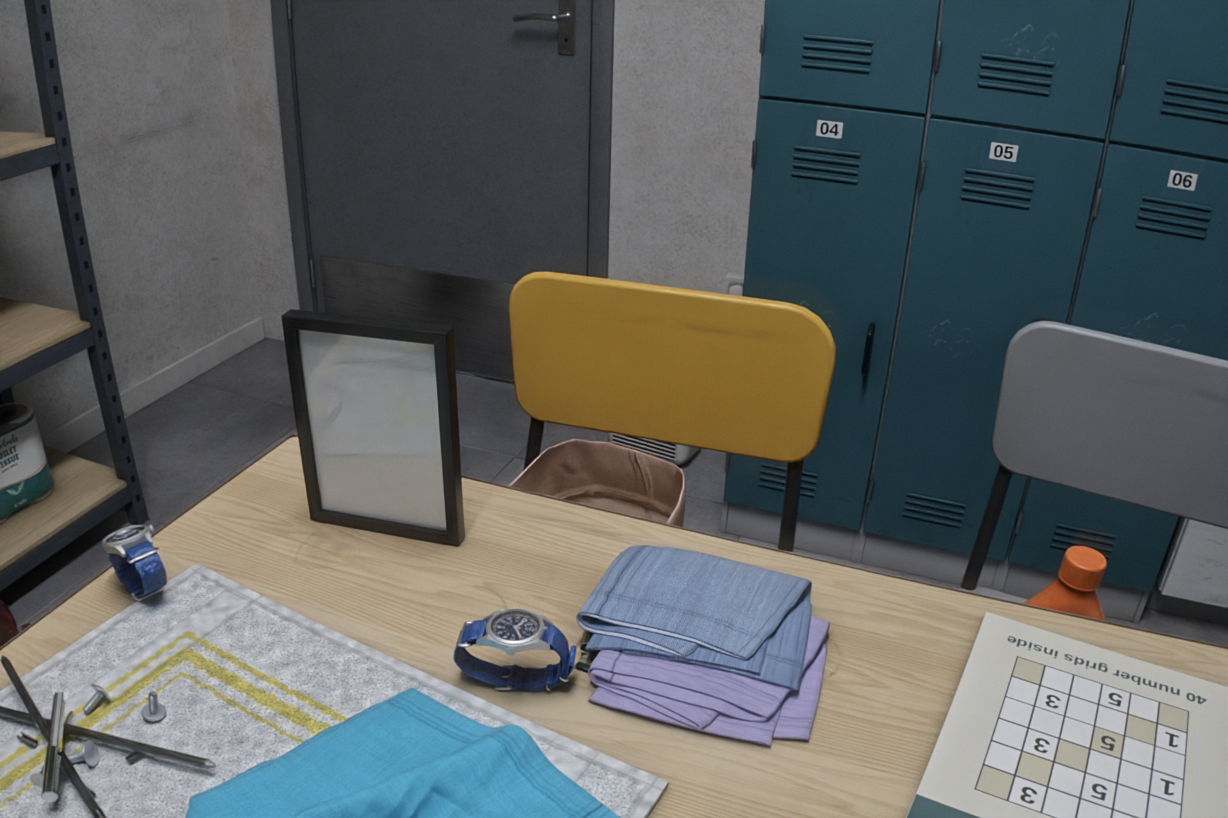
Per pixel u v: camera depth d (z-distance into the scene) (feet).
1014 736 1.907
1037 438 3.559
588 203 7.876
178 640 2.130
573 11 7.170
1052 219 5.038
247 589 2.314
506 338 8.749
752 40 6.781
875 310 5.669
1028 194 5.032
